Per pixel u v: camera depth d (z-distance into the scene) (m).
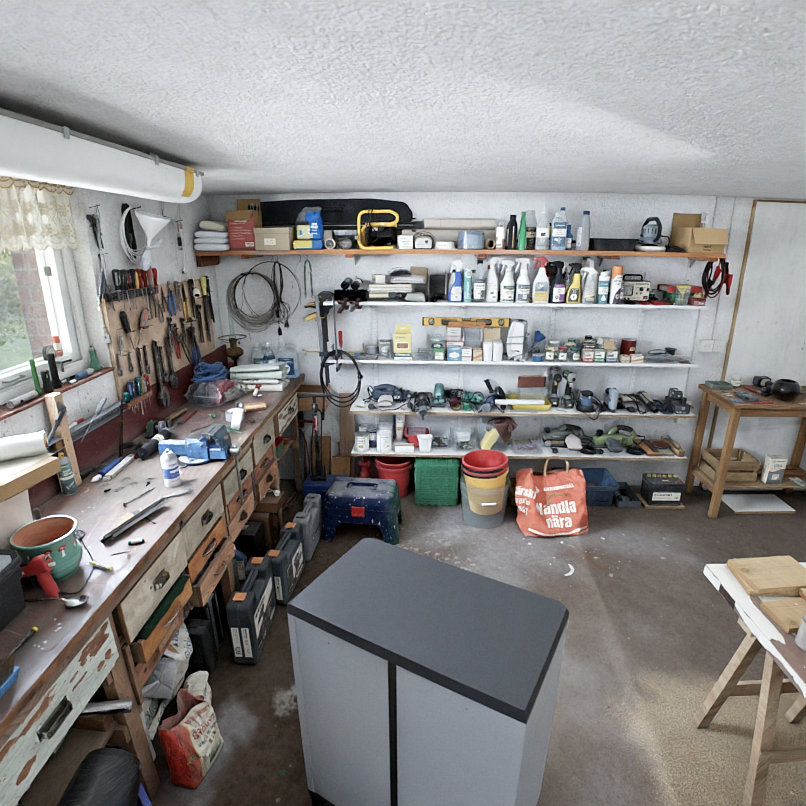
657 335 3.467
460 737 1.156
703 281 3.279
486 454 3.390
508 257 3.353
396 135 1.571
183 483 2.035
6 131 1.097
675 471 3.789
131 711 1.531
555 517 3.191
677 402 3.415
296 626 1.365
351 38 0.803
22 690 1.066
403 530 3.274
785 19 0.608
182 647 1.947
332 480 3.550
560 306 3.163
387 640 1.220
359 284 3.292
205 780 1.710
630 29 0.692
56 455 1.934
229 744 1.847
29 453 1.463
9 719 1.010
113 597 1.401
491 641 1.215
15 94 1.097
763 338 3.376
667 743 1.832
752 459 3.396
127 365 2.416
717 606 2.545
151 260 2.463
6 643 1.196
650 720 1.931
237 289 3.509
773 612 1.452
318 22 0.743
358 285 3.263
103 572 1.479
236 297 3.527
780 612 1.451
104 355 2.295
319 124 1.461
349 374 3.668
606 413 3.361
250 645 2.172
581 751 1.817
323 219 3.286
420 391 3.684
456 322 3.376
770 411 3.111
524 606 1.332
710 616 2.477
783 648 1.341
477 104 1.168
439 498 3.557
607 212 3.229
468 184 2.787
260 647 2.263
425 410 3.327
